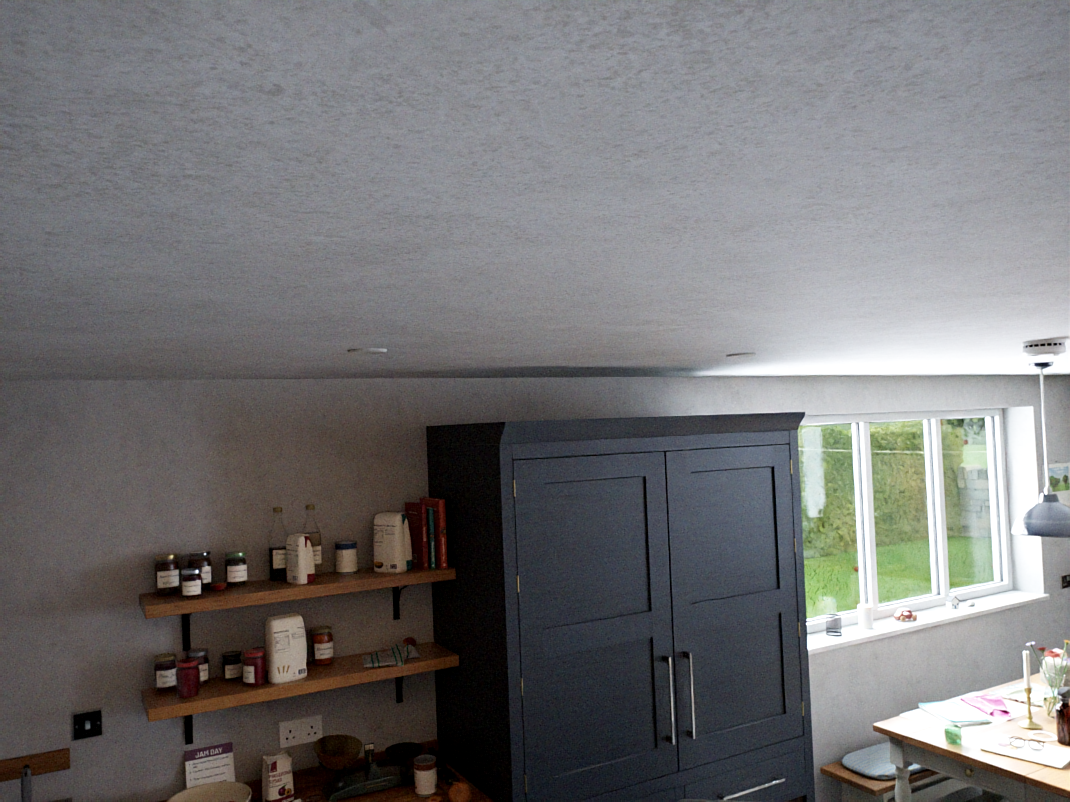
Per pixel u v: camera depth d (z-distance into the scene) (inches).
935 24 17.53
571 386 138.12
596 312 60.29
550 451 108.27
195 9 15.77
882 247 40.79
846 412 168.90
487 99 20.66
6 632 98.90
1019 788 126.36
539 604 106.38
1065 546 203.36
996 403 192.89
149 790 105.32
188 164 24.61
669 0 16.14
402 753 113.79
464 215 31.72
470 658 113.24
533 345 82.50
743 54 18.66
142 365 87.47
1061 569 202.09
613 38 17.65
